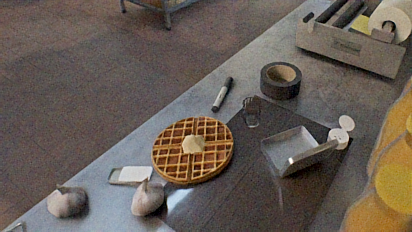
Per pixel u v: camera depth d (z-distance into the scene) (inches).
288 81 30.92
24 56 98.42
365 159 25.47
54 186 60.81
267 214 21.19
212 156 24.49
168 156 24.28
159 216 20.86
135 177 22.92
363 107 30.79
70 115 77.14
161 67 95.45
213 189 22.65
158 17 124.33
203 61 98.86
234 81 33.71
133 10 129.17
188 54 102.06
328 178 23.71
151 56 100.44
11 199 58.32
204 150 24.77
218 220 20.75
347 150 26.04
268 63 36.82
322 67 36.44
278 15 129.05
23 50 101.32
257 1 140.83
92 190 22.44
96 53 101.02
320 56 38.45
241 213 21.20
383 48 32.92
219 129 26.98
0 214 55.89
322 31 36.08
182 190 22.51
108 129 73.62
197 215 20.99
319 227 20.68
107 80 89.30
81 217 20.78
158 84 88.42
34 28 113.92
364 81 34.39
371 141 27.11
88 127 73.98
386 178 12.36
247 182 23.22
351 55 35.52
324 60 37.72
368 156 25.73
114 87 86.75
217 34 113.95
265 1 141.09
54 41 106.60
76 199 20.37
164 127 27.78
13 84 86.63
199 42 108.75
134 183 23.01
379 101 31.62
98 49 103.08
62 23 117.79
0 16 121.28
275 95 30.99
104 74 91.66
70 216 20.81
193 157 24.19
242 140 26.61
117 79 89.82
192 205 21.58
